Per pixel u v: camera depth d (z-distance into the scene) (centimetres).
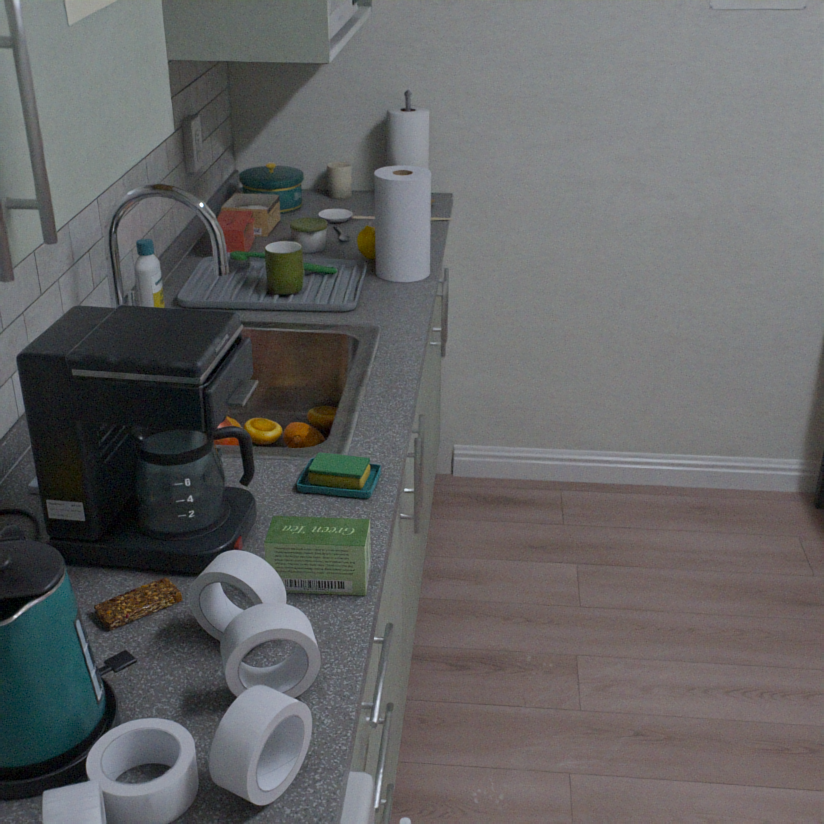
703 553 314.9
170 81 250.1
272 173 294.7
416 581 263.2
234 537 150.4
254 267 255.7
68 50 107.9
